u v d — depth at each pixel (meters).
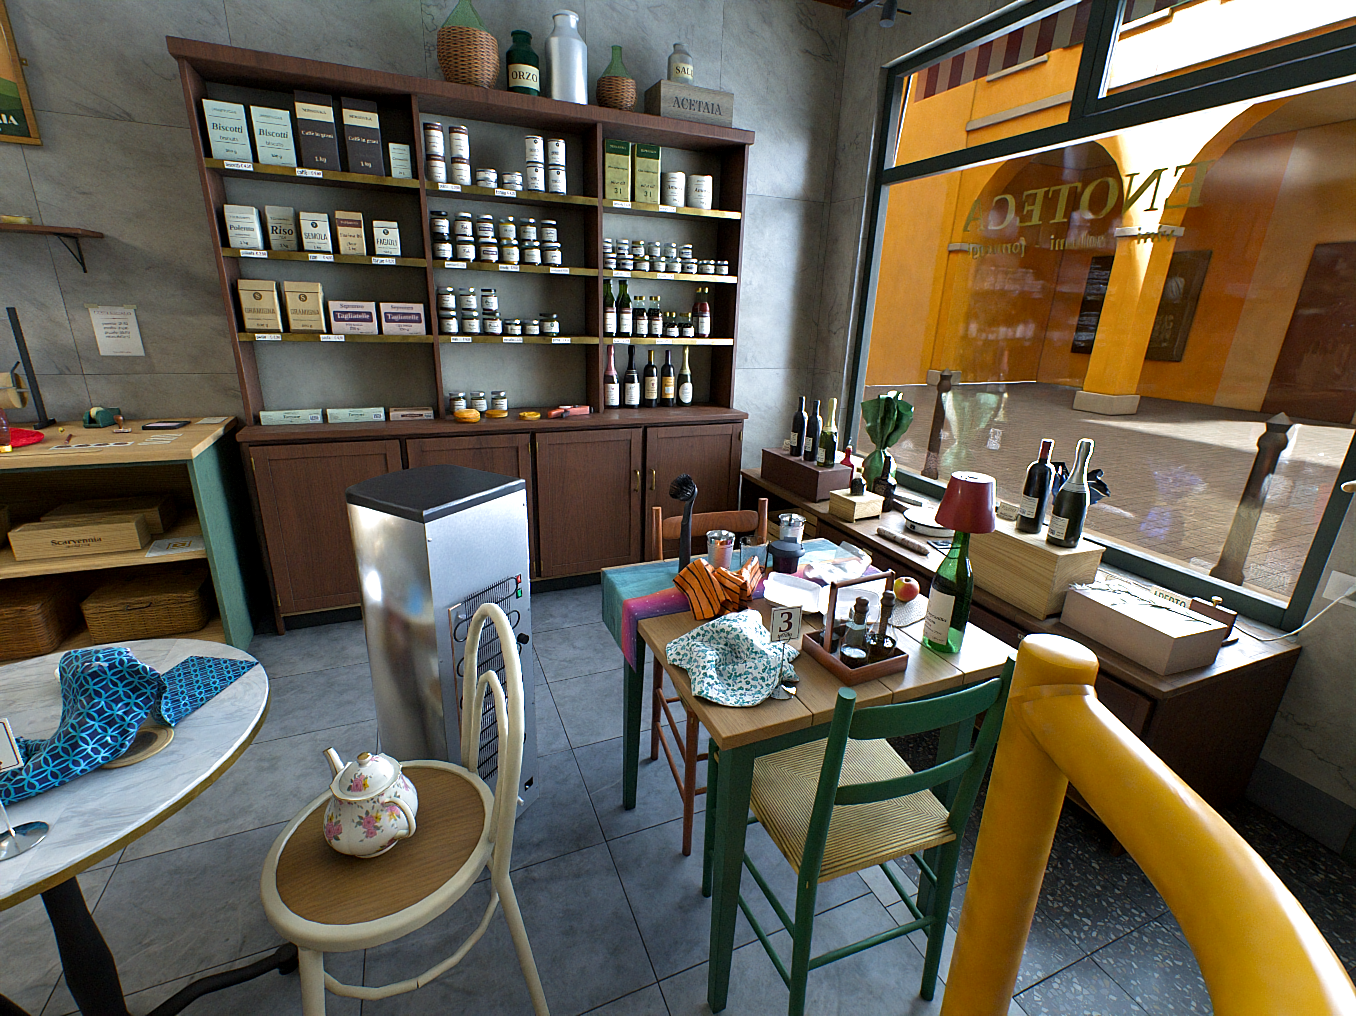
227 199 2.481
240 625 2.515
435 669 1.400
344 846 1.064
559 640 2.723
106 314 2.449
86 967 1.053
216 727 0.997
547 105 2.570
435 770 1.333
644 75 2.956
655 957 1.422
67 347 2.438
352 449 2.559
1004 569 1.998
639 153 2.818
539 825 1.766
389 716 1.545
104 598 2.381
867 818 1.247
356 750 2.031
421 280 2.832
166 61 2.309
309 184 2.558
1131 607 1.735
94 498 2.602
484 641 1.511
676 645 1.263
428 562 1.314
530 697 1.717
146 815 0.827
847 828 1.220
